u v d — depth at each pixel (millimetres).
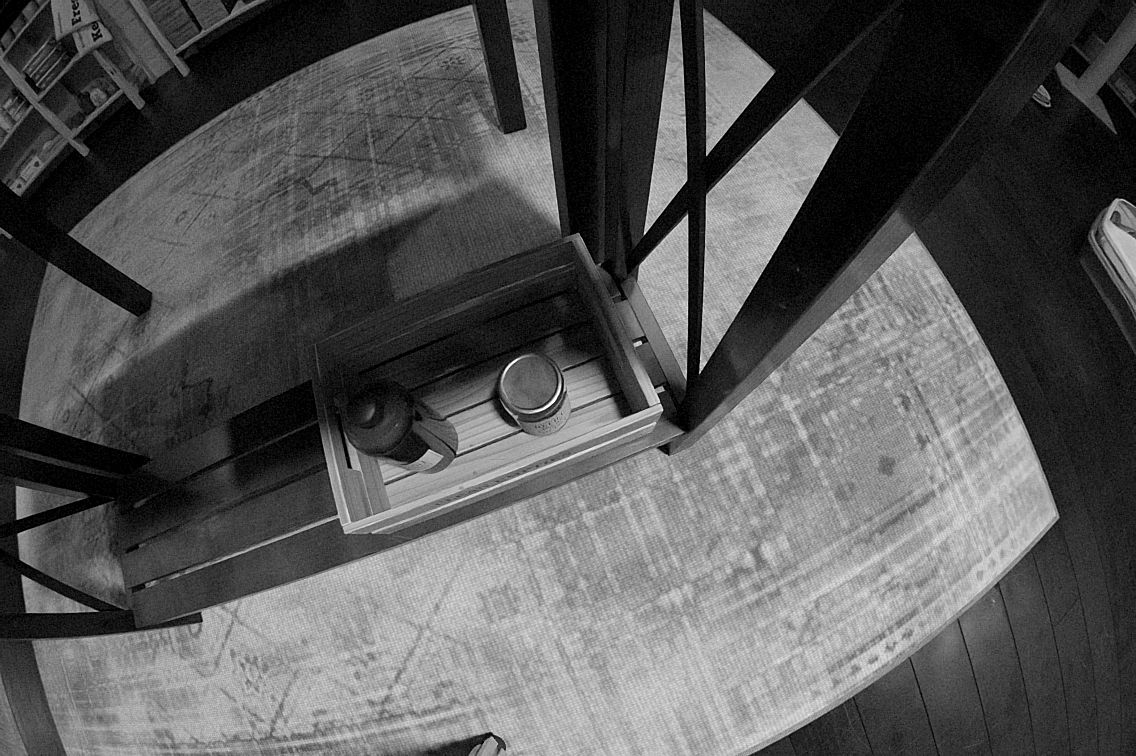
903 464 669
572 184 514
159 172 959
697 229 322
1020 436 677
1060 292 793
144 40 1025
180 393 719
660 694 571
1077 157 1004
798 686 565
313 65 1061
